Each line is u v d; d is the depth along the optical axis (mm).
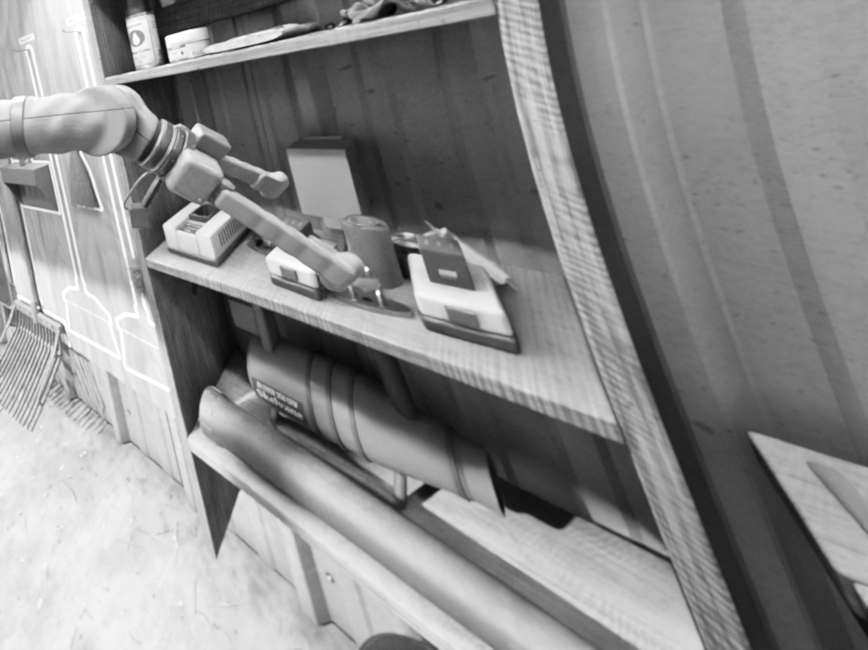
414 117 722
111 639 1111
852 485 524
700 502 631
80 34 1210
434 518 700
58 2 1258
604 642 589
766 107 536
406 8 512
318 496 689
